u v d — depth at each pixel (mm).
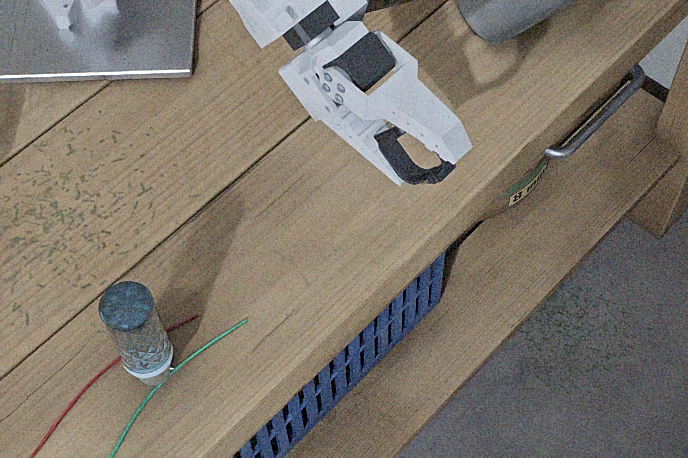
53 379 710
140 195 782
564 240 1488
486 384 1621
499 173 787
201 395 702
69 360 717
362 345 1302
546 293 1447
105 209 777
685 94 1465
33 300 741
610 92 1633
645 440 1570
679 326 1660
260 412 714
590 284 1701
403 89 609
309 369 735
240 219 769
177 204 777
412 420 1361
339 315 728
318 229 763
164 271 749
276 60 843
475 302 1443
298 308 732
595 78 825
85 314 734
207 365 712
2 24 856
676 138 1539
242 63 842
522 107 812
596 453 1562
